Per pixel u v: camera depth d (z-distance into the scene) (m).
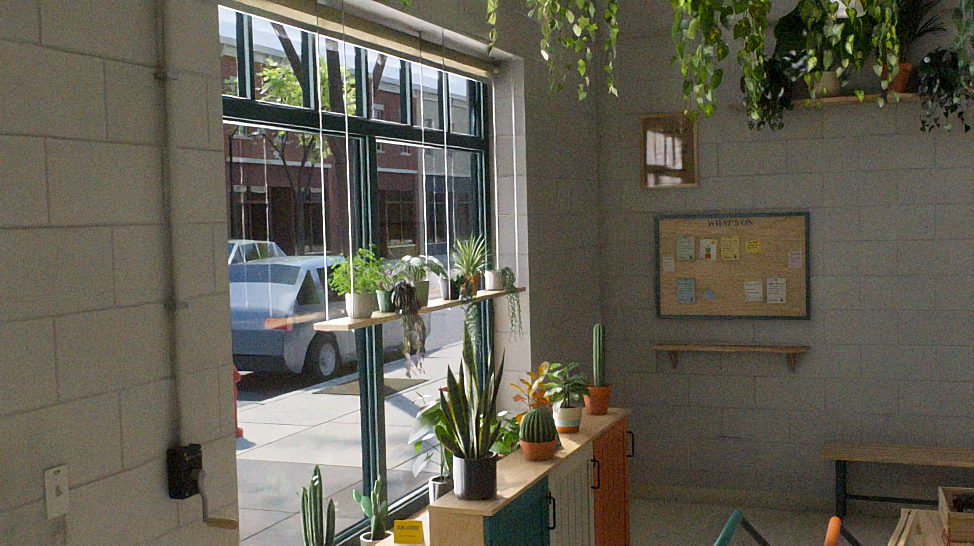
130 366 2.671
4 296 2.299
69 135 2.479
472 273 4.884
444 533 3.597
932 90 5.757
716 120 6.474
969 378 6.052
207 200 2.968
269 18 3.554
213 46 2.996
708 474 6.626
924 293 6.110
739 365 6.515
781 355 6.421
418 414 3.923
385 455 4.413
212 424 2.985
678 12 4.926
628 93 6.660
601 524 4.865
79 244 2.508
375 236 4.337
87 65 2.534
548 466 4.121
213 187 2.993
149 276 2.739
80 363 2.509
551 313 5.841
